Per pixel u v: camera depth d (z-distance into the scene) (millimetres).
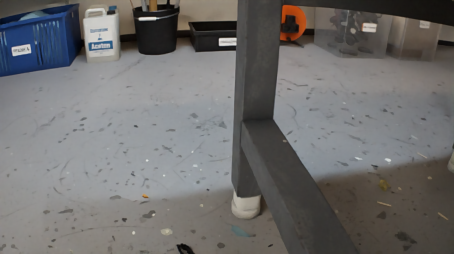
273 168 452
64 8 1743
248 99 555
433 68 1827
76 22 1738
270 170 448
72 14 1819
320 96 1296
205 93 1283
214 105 1191
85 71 1513
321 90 1353
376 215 703
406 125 1105
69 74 1482
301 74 1515
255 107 565
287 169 451
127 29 1968
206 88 1327
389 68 1713
